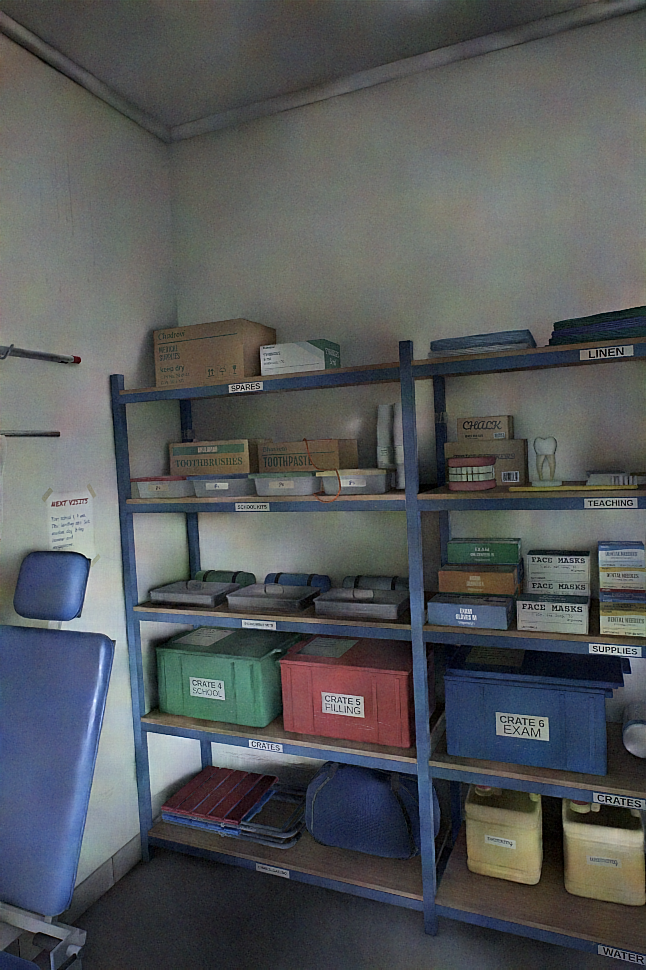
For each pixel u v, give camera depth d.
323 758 2.114
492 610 1.881
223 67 2.287
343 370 2.001
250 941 2.018
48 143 2.146
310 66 2.307
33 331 2.068
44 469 2.094
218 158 2.650
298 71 2.334
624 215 2.079
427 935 2.006
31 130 2.082
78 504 2.223
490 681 1.935
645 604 1.811
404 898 2.032
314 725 2.181
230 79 2.362
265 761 2.747
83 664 1.463
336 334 2.495
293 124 2.510
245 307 2.645
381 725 2.085
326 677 2.152
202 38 2.121
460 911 1.962
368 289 2.433
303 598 2.182
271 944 2.001
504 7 2.043
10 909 1.424
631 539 2.132
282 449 2.345
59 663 1.487
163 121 2.635
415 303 2.366
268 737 2.194
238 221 2.632
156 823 2.541
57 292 2.164
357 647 2.310
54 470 2.132
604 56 2.072
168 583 2.671
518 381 2.241
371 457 2.471
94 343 2.316
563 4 2.043
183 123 2.659
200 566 2.795
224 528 2.753
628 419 2.112
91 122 2.332
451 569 2.099
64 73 2.200
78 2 1.926
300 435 2.584
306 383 2.051
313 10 2.012
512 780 1.874
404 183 2.353
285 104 2.475
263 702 2.261
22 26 2.005
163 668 2.418
